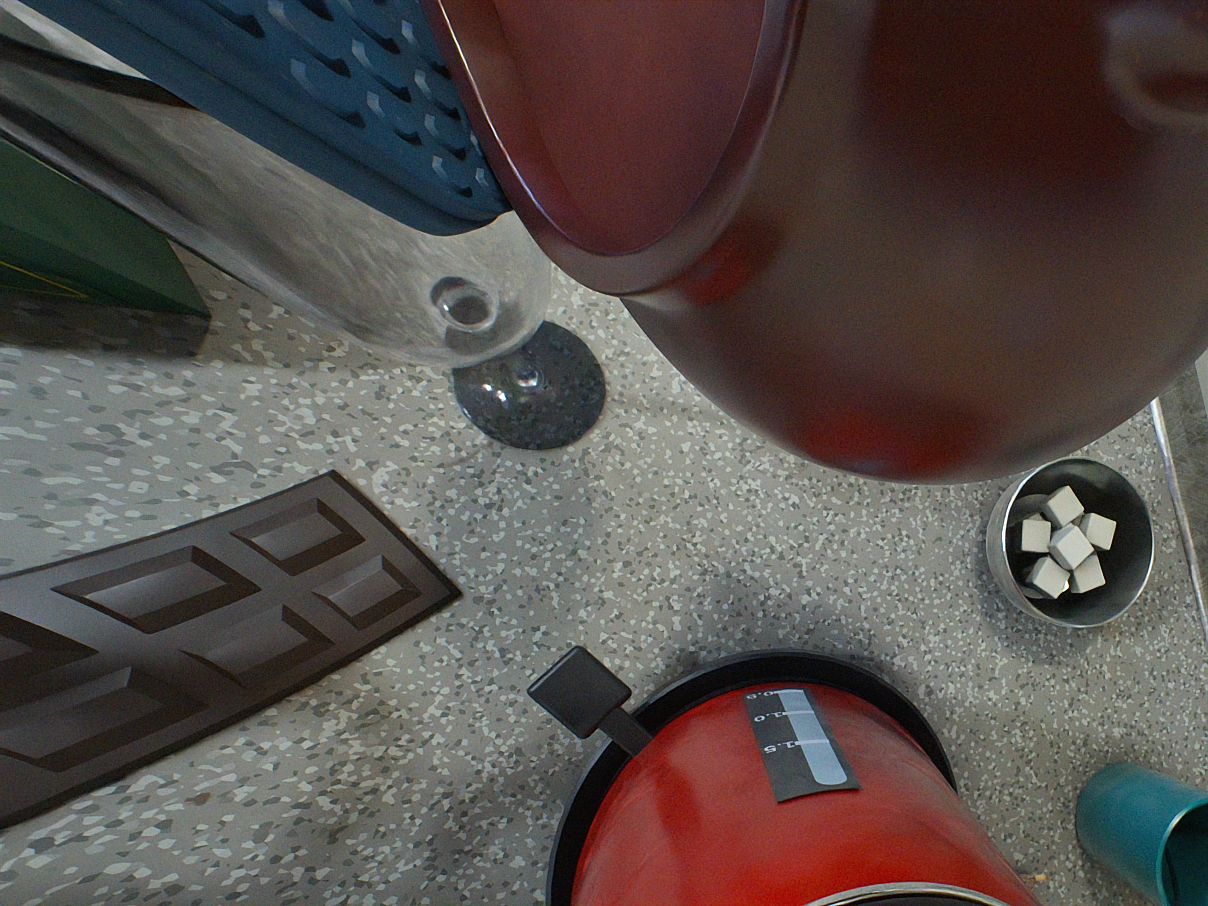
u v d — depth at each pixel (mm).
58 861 277
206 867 283
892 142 58
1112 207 63
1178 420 425
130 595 274
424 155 80
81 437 280
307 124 75
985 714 380
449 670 302
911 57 55
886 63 55
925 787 218
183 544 280
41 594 273
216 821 284
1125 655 410
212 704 280
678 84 68
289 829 288
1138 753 410
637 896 178
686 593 333
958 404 77
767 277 68
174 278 282
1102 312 70
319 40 75
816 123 56
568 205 82
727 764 223
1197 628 427
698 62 66
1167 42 54
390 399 300
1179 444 423
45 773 273
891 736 267
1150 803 347
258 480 288
